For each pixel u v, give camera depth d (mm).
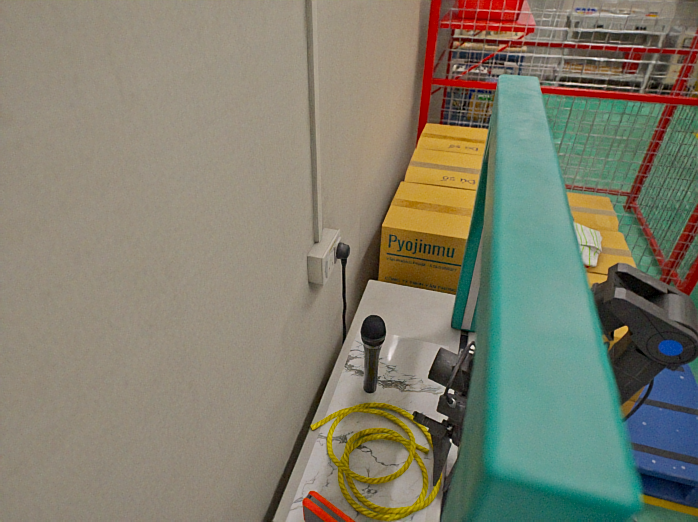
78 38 326
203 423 614
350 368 987
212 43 486
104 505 442
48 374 350
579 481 201
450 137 1842
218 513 715
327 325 1211
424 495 753
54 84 313
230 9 508
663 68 5361
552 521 213
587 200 1916
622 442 217
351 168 1175
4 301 305
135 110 392
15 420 329
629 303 538
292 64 699
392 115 1632
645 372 591
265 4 584
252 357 742
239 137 577
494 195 435
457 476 311
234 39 527
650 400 1657
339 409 900
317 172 870
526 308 295
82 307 372
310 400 1169
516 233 371
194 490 622
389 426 869
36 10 292
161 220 453
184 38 440
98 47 344
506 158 499
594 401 235
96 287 383
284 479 1056
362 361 1003
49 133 316
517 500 212
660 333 538
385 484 776
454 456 822
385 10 1246
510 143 537
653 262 2626
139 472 489
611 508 197
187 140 472
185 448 578
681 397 1670
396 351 1029
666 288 580
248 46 560
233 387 689
